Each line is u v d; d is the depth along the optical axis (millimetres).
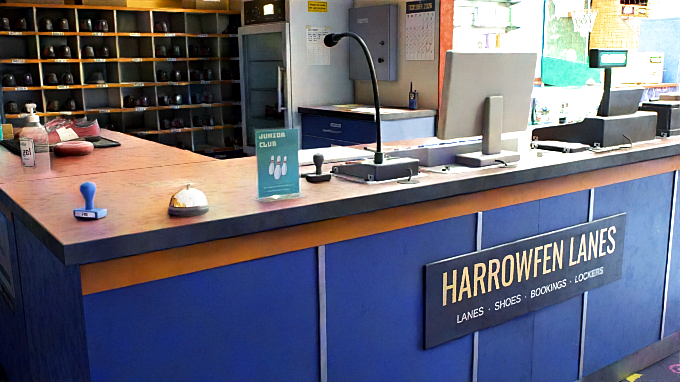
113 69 5301
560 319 2115
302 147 4410
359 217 1550
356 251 1565
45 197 1537
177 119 5684
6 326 2148
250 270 1399
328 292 1533
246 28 4680
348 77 4600
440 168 1849
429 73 4009
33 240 1534
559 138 2345
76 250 1148
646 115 2343
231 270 1371
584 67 8283
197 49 5586
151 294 1275
